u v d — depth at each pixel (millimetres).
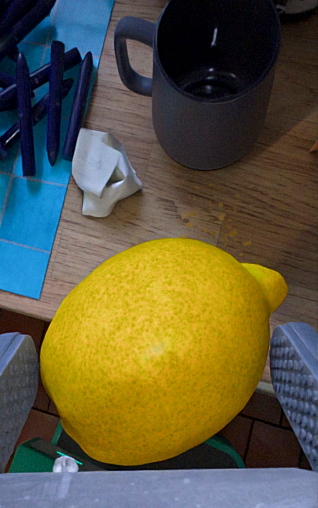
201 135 286
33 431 1288
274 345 148
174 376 128
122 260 142
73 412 137
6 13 341
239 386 138
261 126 310
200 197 348
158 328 127
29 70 370
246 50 308
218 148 300
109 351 129
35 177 364
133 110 358
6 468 1293
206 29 301
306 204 338
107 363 129
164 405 130
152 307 129
